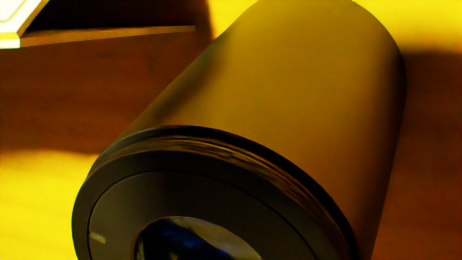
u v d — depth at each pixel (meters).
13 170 0.240
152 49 0.189
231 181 0.092
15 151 0.234
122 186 0.100
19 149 0.233
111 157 0.099
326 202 0.094
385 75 0.141
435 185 0.177
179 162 0.093
